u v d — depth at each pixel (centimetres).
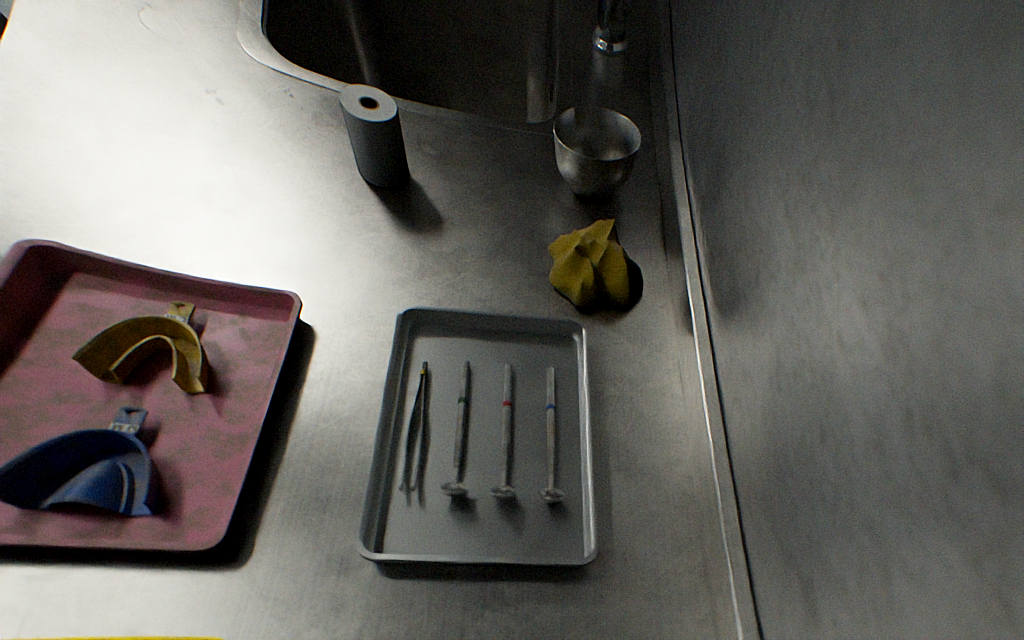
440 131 74.6
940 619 23.3
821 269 34.2
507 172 72.4
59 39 68.3
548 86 105.6
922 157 26.9
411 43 104.7
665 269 66.7
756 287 44.0
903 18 30.5
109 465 45.1
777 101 43.1
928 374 24.7
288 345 52.6
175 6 74.7
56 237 57.0
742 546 43.3
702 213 59.6
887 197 28.7
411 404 52.7
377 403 52.7
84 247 57.1
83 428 47.7
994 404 21.3
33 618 40.6
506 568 45.9
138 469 46.2
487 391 54.5
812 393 34.4
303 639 41.4
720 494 45.4
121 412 47.7
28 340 51.0
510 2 101.1
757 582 40.8
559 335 59.2
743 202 47.9
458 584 44.7
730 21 56.1
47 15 69.3
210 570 43.3
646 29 91.3
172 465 46.9
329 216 64.5
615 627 44.3
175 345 52.6
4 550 42.7
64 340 51.5
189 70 71.0
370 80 107.4
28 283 52.9
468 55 105.2
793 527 35.8
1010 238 21.8
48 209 58.4
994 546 20.9
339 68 97.8
